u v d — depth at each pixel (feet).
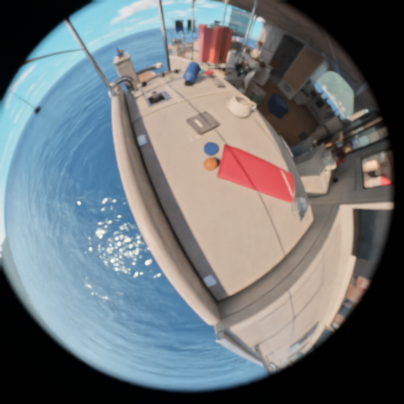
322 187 1.254
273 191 1.038
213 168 1.073
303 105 6.094
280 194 1.025
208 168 1.080
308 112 5.883
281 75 6.862
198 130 1.213
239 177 1.080
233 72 3.291
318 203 1.265
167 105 1.400
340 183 0.894
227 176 1.092
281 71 6.342
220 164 1.173
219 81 1.452
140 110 1.398
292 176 1.084
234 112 1.245
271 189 1.041
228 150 1.124
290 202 1.019
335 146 1.467
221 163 1.106
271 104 4.953
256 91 4.149
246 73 3.172
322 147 1.408
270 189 1.043
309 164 1.499
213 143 1.184
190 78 1.343
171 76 1.614
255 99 4.620
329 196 1.058
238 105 1.120
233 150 1.118
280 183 1.039
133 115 1.381
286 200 1.023
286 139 4.832
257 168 1.081
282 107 4.227
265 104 5.417
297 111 5.633
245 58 1.722
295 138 4.896
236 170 1.088
